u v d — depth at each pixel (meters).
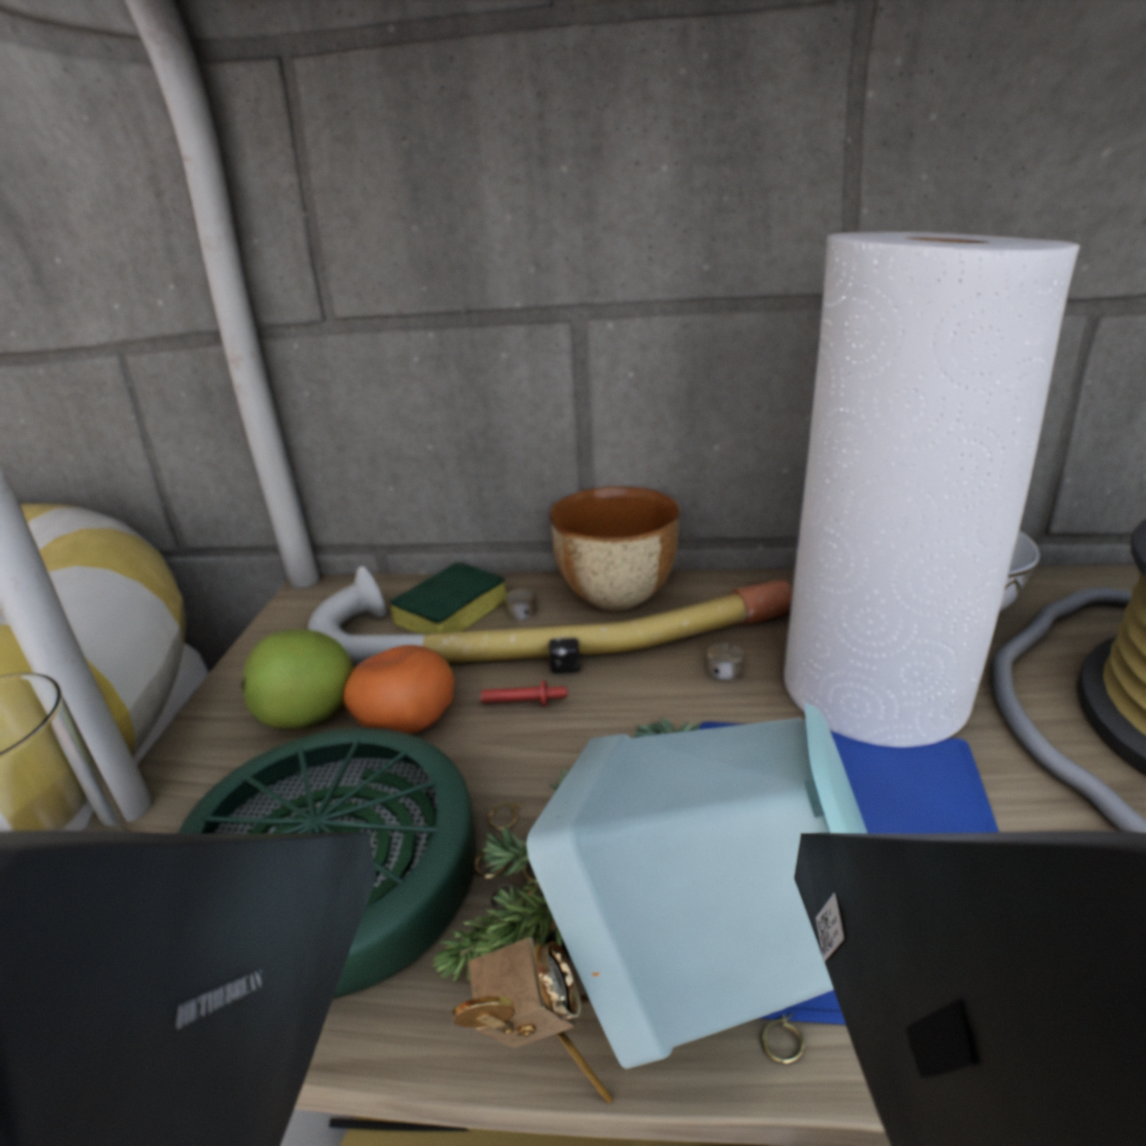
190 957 0.068
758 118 0.466
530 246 0.522
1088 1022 0.053
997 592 0.388
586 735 0.457
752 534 0.622
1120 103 0.447
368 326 0.565
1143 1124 0.051
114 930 0.057
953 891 0.074
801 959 0.232
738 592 0.548
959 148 0.460
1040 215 0.475
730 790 0.241
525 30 0.450
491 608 0.595
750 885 0.231
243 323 0.540
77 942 0.052
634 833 0.237
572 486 0.614
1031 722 0.420
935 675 0.400
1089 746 0.413
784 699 0.476
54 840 0.055
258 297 0.555
